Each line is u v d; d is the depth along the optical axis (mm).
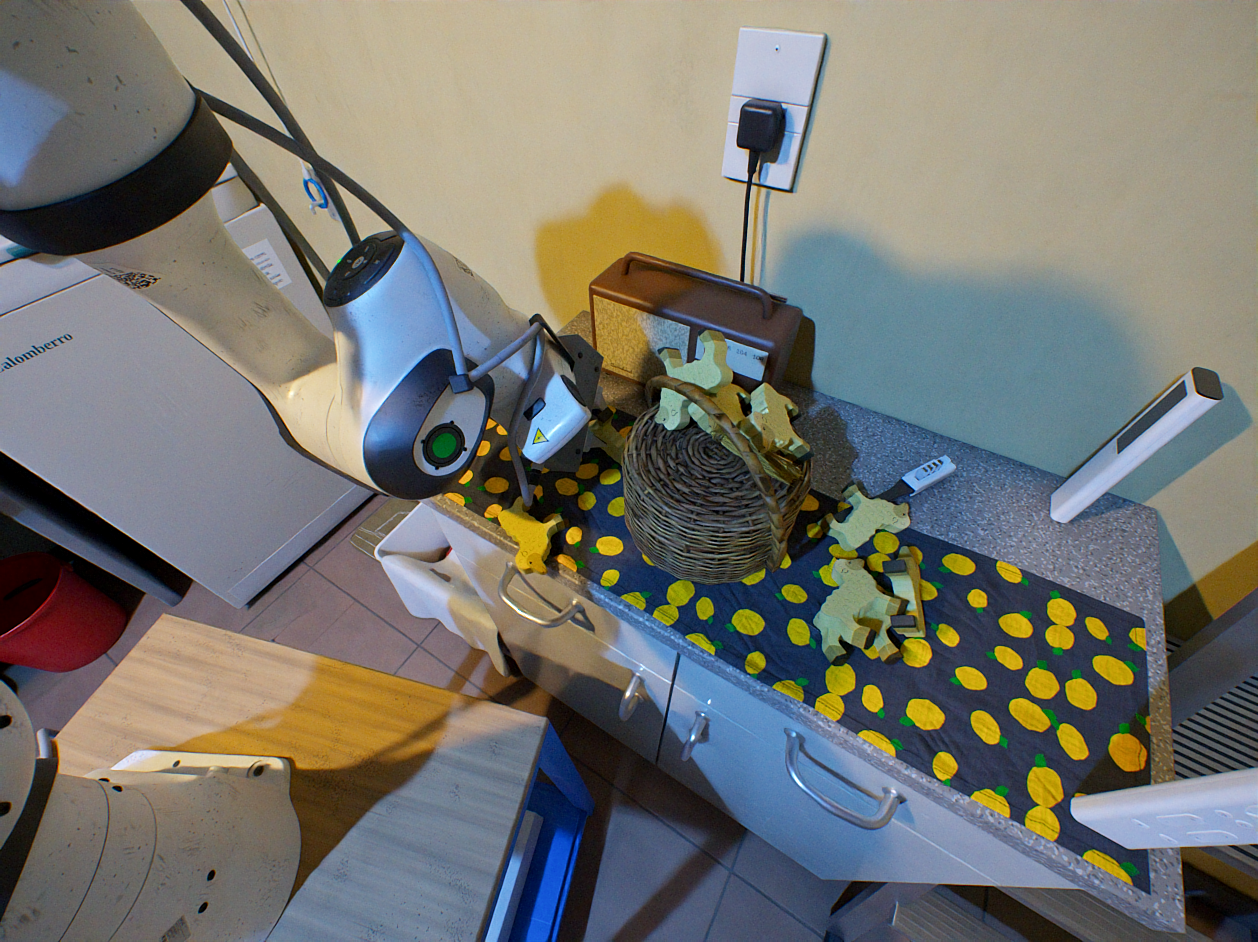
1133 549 498
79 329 864
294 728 479
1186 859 926
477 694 1235
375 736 473
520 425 410
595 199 639
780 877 1005
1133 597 466
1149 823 313
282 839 409
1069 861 344
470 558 691
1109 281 427
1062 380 497
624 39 498
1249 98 328
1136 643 438
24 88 173
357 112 754
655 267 596
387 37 639
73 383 885
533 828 875
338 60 706
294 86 788
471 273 351
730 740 622
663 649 524
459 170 726
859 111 439
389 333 314
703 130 516
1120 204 392
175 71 215
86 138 190
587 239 688
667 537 403
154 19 857
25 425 854
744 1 429
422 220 843
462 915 392
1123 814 322
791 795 645
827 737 412
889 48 402
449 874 408
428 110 682
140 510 1054
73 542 1111
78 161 192
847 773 486
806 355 630
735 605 465
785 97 451
